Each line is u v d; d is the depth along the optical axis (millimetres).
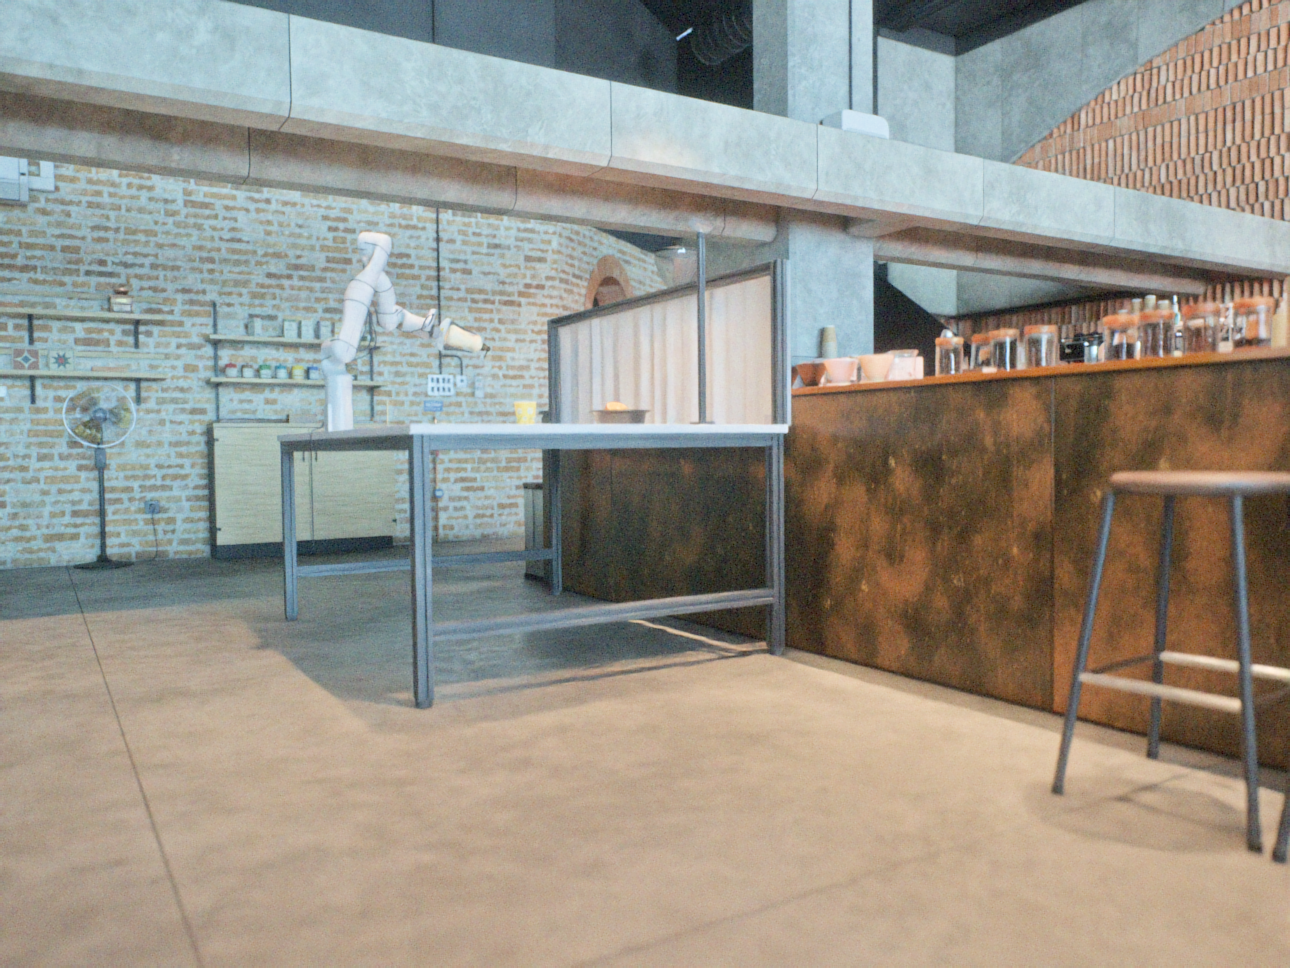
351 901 1564
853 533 3196
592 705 2738
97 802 2022
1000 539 2712
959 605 2839
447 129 4087
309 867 1694
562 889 1597
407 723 2580
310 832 1849
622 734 2457
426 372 7557
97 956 1402
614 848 1758
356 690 2942
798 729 2482
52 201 6264
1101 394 2445
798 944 1412
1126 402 2390
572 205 5316
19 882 1648
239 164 4450
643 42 9692
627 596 4427
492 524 7869
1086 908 1510
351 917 1510
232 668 3263
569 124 4372
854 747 2329
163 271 6606
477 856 1731
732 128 4829
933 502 2909
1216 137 8359
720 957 1379
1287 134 7905
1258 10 8060
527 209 5218
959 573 2835
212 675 3164
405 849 1765
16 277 6175
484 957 1386
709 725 2527
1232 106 8256
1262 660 2142
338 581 5412
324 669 3231
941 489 2882
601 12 8834
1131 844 1748
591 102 4425
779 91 5987
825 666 3186
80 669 3276
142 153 4252
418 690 2724
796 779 2110
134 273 6514
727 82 9797
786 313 3338
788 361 3356
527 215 5326
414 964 1370
